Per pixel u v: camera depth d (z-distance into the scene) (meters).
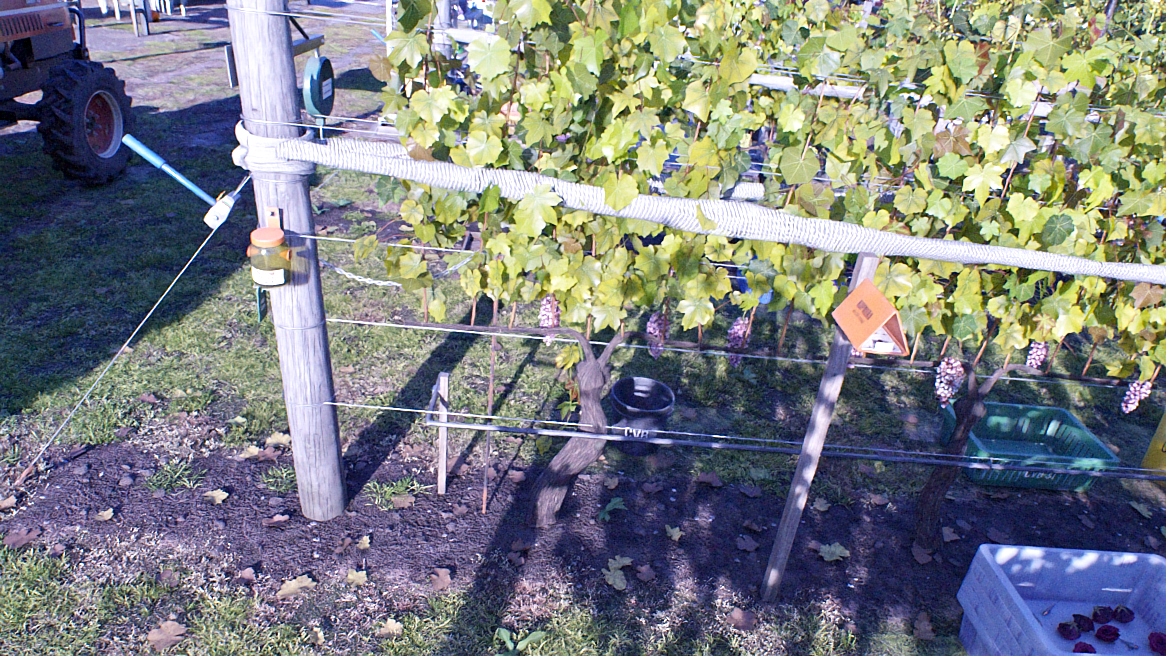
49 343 3.233
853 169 1.902
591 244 2.156
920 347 4.138
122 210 4.661
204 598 2.133
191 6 13.929
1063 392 3.826
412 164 1.869
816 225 1.849
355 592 2.214
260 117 1.867
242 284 3.922
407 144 1.851
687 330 4.016
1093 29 1.820
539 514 2.501
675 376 3.559
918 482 3.015
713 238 1.914
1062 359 4.225
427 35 1.845
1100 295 2.296
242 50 1.801
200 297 3.746
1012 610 2.008
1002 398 3.720
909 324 2.025
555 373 3.452
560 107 1.766
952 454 2.455
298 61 9.900
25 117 4.860
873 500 2.858
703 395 3.432
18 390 2.879
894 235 1.847
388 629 2.102
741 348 2.274
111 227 4.397
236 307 3.678
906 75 2.024
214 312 3.607
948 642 2.297
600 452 2.363
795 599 2.374
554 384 3.390
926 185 1.898
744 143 4.803
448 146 2.024
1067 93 1.907
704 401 3.395
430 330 3.681
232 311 3.643
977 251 1.846
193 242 4.311
